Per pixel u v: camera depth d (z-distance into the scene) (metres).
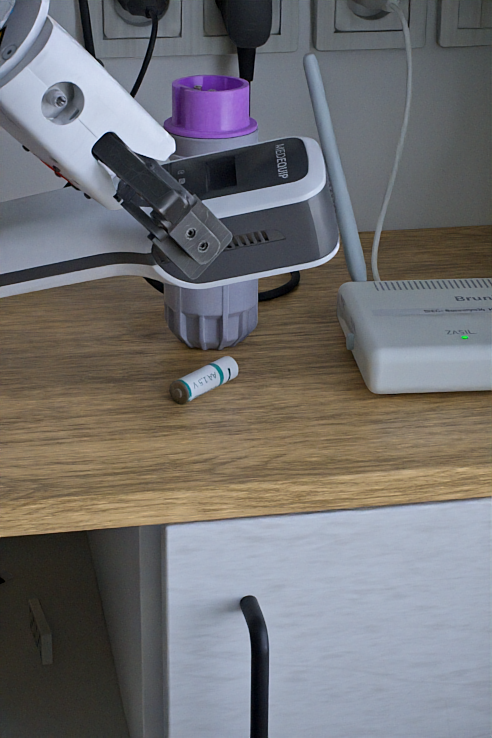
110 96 0.762
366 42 1.181
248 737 0.917
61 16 1.141
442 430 0.915
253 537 0.868
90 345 1.027
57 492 0.842
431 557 0.895
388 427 0.918
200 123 0.961
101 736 1.013
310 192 0.843
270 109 1.196
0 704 1.043
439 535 0.890
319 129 1.014
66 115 0.761
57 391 0.960
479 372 0.948
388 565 0.891
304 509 0.865
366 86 1.203
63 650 1.102
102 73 0.757
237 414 0.933
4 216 0.874
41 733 1.015
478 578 0.906
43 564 1.208
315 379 0.980
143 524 0.851
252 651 0.855
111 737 1.012
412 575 0.897
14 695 1.053
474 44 1.197
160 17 1.151
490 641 0.924
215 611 0.881
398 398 0.955
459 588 0.906
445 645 0.919
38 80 0.740
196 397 0.948
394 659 0.916
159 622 0.903
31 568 1.203
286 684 0.908
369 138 1.219
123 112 0.769
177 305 1.006
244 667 0.899
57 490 0.844
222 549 0.867
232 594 0.879
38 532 0.841
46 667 1.083
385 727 0.933
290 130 1.205
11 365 0.996
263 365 0.999
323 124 1.011
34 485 0.849
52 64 0.739
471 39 1.195
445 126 1.227
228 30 1.130
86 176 0.775
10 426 0.915
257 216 0.847
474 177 1.247
